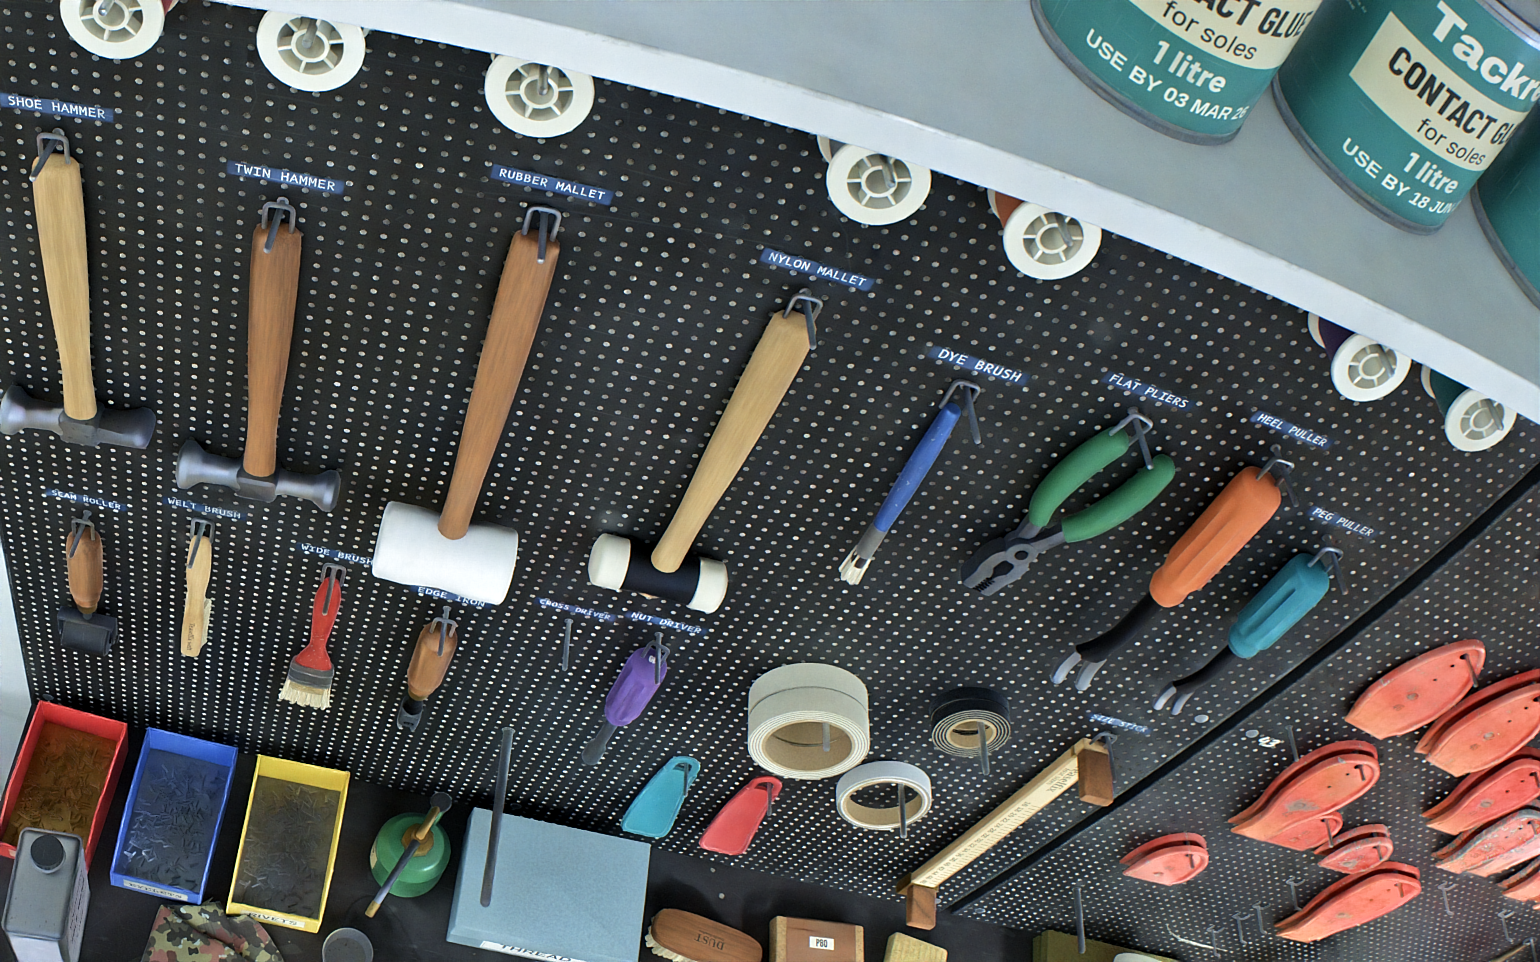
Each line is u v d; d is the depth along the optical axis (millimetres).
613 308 810
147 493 1142
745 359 811
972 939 1434
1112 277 648
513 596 1129
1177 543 793
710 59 437
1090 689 990
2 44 754
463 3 449
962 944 1432
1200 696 946
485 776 1448
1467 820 912
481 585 974
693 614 1075
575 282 801
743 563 996
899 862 1365
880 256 703
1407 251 411
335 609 1204
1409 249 412
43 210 842
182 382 998
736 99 446
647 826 1402
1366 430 651
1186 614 868
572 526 1020
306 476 1036
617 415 896
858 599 990
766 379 790
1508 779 841
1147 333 670
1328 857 1052
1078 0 427
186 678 1430
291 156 777
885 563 942
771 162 676
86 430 1029
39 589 1343
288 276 840
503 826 1440
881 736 1153
